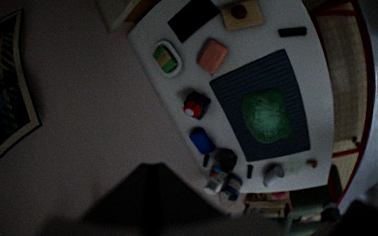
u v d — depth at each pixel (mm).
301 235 829
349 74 563
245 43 327
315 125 319
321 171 356
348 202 305
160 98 572
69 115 302
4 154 108
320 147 332
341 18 394
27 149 182
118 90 445
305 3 531
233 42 341
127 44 504
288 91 323
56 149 253
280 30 257
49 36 245
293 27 239
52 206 192
